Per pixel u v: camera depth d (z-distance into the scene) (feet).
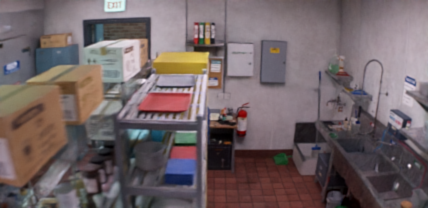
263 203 12.747
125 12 14.973
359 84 13.018
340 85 15.283
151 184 5.863
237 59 15.081
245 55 15.026
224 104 16.197
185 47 15.440
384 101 10.724
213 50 15.471
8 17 11.577
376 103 11.382
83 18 15.031
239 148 16.845
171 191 5.695
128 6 14.893
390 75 10.265
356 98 11.721
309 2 14.764
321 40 15.266
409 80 8.957
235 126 14.490
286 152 16.877
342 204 12.332
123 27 23.546
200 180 5.593
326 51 15.412
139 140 9.249
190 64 9.022
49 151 3.711
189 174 5.830
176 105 6.179
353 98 11.953
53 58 14.252
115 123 5.315
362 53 12.653
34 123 3.354
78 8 14.886
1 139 2.837
